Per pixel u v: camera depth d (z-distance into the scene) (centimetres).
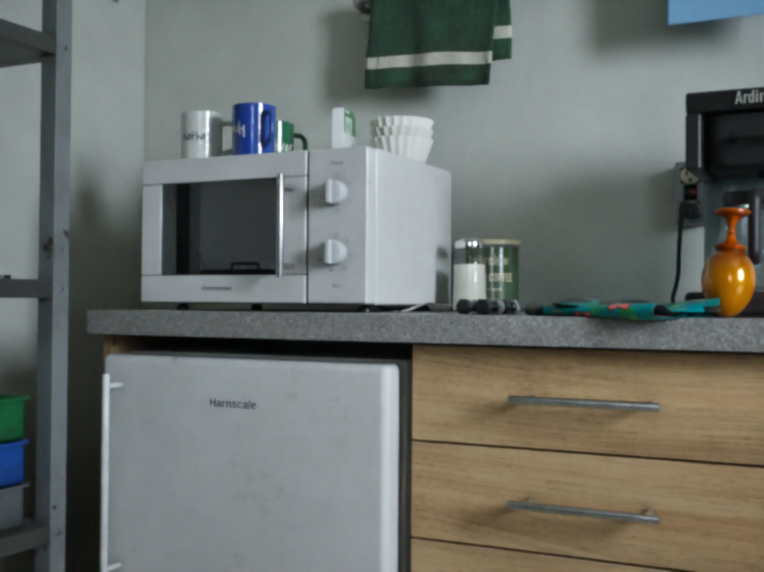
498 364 136.0
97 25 223.5
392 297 163.2
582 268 189.2
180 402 157.1
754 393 121.1
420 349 141.4
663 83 183.1
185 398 156.6
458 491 138.3
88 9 220.9
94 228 222.5
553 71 192.5
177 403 157.3
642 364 127.3
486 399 136.7
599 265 187.7
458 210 200.9
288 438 147.9
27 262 204.6
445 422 139.4
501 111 197.2
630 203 185.3
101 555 158.0
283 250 157.7
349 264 156.4
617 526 128.3
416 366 141.6
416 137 178.0
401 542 146.3
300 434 147.0
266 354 159.1
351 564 142.7
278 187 157.4
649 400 126.7
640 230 184.4
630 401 124.1
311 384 146.3
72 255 216.3
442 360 139.8
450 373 139.2
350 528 142.9
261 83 223.0
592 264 188.3
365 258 155.1
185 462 156.4
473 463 137.4
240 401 151.9
